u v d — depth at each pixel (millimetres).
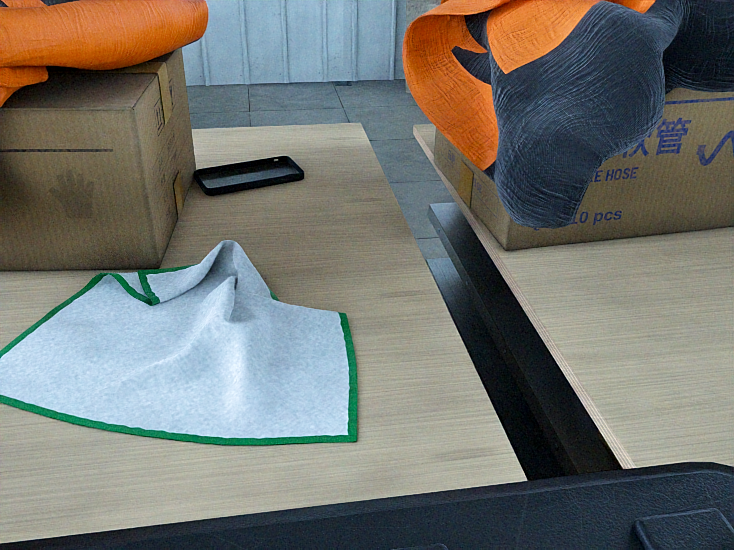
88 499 547
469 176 983
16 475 566
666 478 252
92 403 636
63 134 747
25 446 594
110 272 834
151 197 806
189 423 619
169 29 833
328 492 557
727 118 868
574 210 733
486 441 608
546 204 731
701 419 637
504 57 776
